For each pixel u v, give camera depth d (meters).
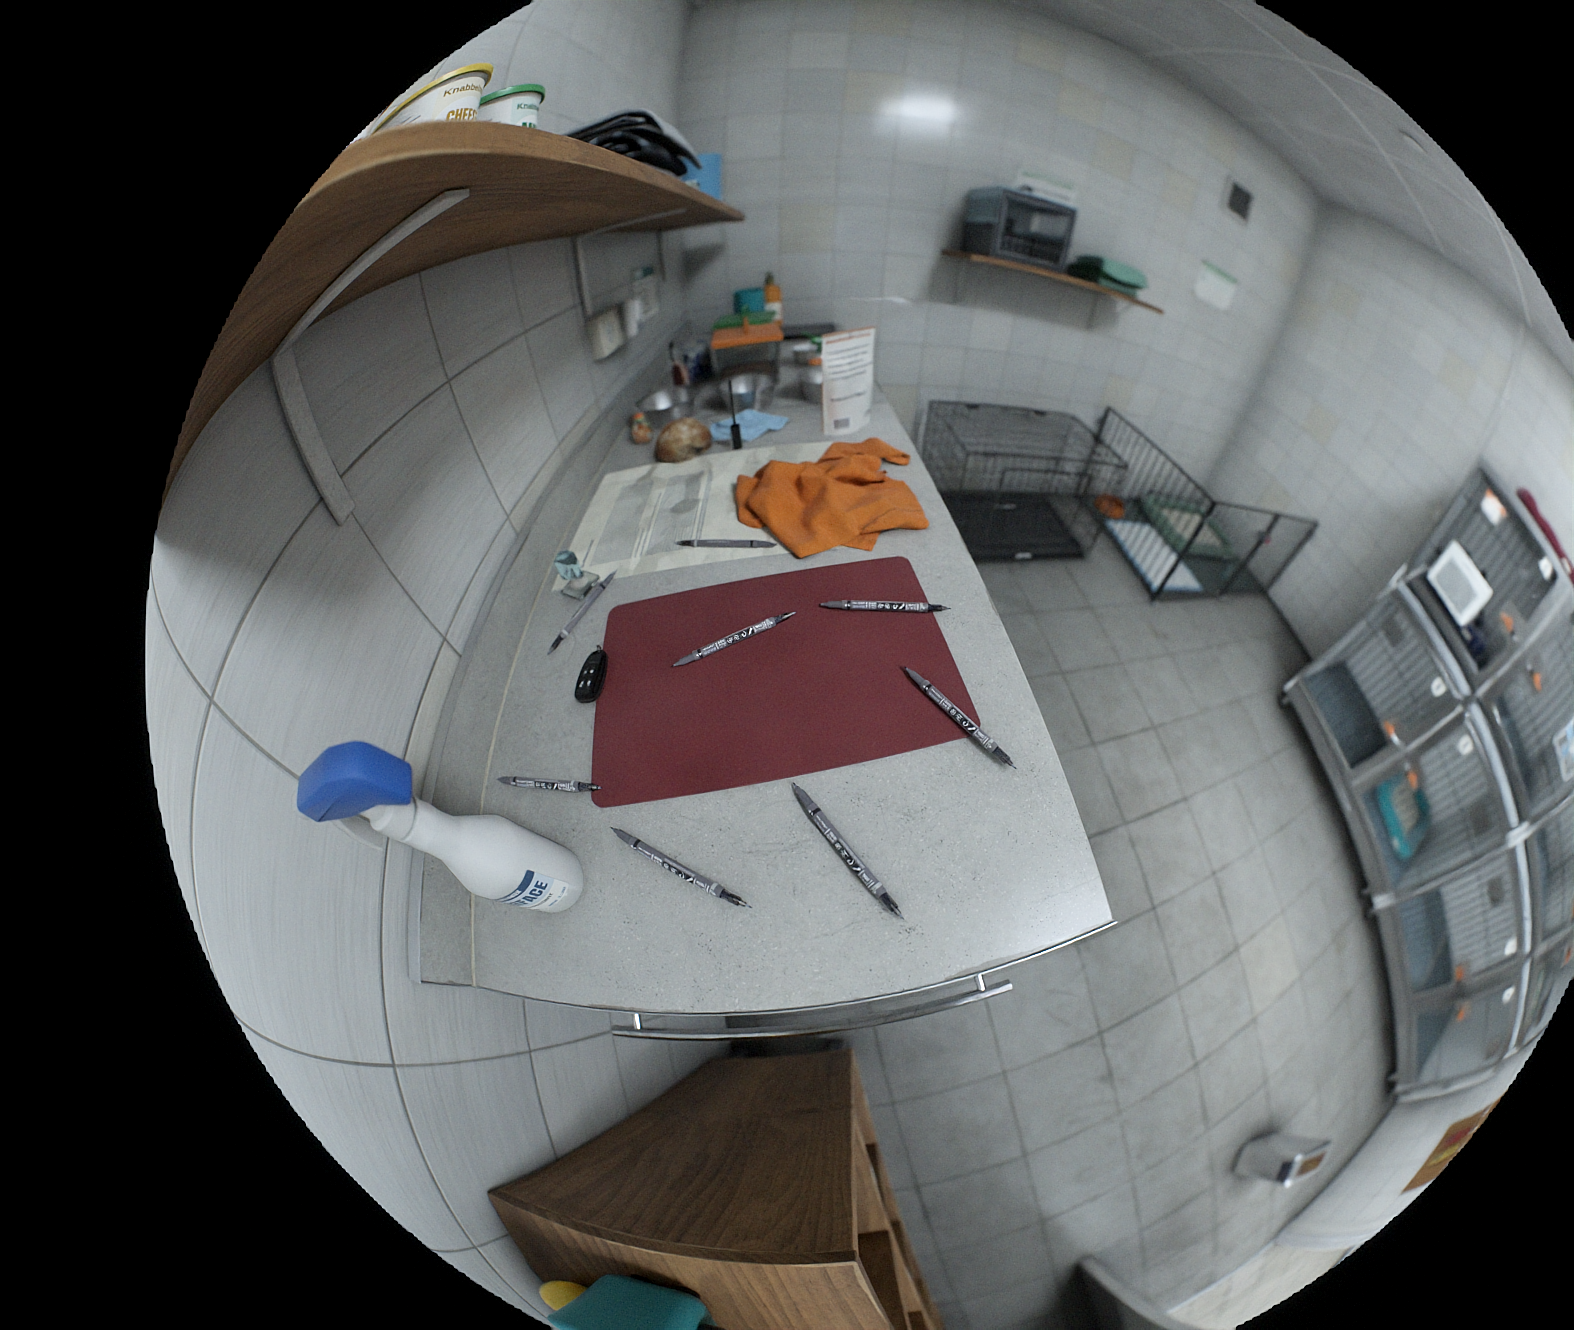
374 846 0.110
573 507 0.540
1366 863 0.979
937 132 0.753
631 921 0.263
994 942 0.285
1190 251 1.116
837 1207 0.160
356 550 0.155
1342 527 1.467
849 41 0.368
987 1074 0.783
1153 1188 0.455
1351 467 1.305
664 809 0.323
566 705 0.365
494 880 0.177
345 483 0.129
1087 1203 0.468
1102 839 1.206
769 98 0.548
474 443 0.300
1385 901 0.828
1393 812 0.957
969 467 2.121
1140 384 1.779
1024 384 1.753
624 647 0.409
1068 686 1.543
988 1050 0.827
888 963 0.272
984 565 1.888
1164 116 0.531
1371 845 0.977
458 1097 0.095
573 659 0.397
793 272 1.176
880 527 0.538
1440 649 0.714
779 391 0.843
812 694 0.400
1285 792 1.312
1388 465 1.067
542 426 0.443
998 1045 0.835
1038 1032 0.855
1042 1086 0.752
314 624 0.113
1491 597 0.446
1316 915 0.980
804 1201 0.167
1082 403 1.866
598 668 0.377
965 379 1.701
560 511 0.500
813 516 0.527
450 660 0.286
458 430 0.267
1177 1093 0.678
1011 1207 0.494
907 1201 0.522
